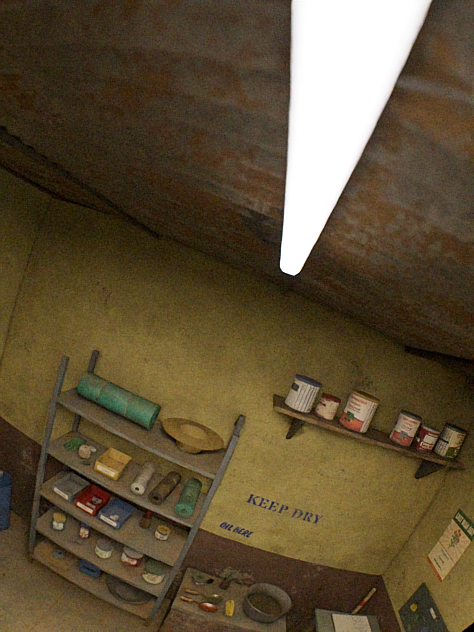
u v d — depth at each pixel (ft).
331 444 6.749
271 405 6.949
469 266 1.297
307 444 6.821
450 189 0.859
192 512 5.836
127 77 1.028
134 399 6.540
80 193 5.364
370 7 0.220
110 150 2.130
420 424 6.476
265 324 7.008
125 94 1.233
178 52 0.861
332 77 0.366
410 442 5.868
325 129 0.506
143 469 6.689
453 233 1.111
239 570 6.921
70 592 5.993
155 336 7.317
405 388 6.560
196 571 6.977
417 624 3.867
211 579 6.770
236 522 6.973
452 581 3.959
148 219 5.399
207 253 6.812
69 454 6.405
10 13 0.720
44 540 7.092
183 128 1.434
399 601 5.004
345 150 0.556
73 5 0.680
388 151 0.878
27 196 6.944
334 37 0.289
